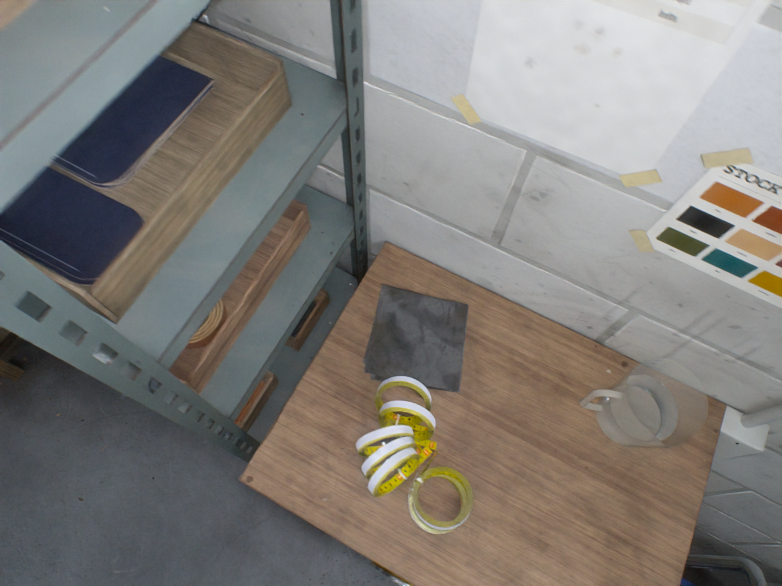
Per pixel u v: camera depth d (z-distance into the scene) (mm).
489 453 826
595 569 763
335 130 651
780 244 553
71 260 542
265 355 809
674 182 559
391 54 604
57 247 548
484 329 910
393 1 544
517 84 548
